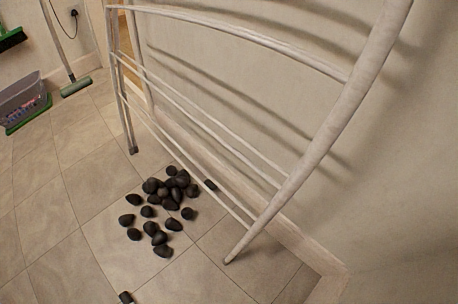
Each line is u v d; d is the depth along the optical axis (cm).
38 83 73.4
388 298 19.6
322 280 44.2
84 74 113.4
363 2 12.1
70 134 74.7
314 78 21.4
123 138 76.0
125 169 66.2
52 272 36.7
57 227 46.8
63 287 34.9
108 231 50.3
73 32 89.4
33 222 45.2
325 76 20.1
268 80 26.9
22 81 74.9
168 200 56.2
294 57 12.1
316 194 32.8
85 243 46.0
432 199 15.6
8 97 71.1
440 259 15.3
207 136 52.6
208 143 54.7
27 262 35.5
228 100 36.6
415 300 14.4
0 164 56.4
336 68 12.2
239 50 27.2
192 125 55.9
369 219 25.7
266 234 55.6
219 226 56.3
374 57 8.1
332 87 20.2
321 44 18.1
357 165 23.1
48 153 65.9
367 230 27.1
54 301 31.1
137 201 55.7
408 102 14.1
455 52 8.2
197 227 55.4
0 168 55.1
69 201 54.0
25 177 55.8
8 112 63.0
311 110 24.4
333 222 33.2
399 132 16.4
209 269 47.4
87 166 64.7
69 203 53.5
